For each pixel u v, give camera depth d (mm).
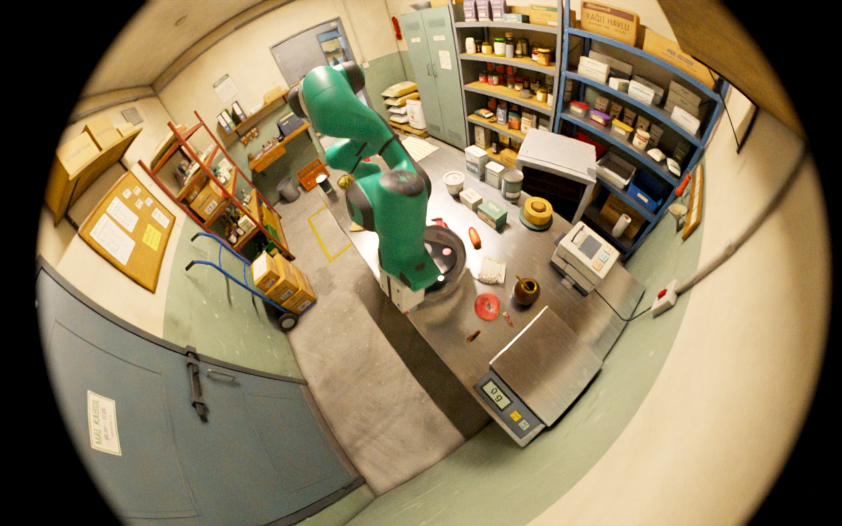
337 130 382
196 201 1158
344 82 345
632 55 639
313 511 630
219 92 1281
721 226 249
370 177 380
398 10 1624
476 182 1035
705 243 319
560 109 1215
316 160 2849
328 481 916
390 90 2607
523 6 808
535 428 544
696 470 58
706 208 374
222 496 320
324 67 321
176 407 418
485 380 607
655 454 135
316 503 694
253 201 2007
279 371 1379
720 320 161
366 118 382
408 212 331
